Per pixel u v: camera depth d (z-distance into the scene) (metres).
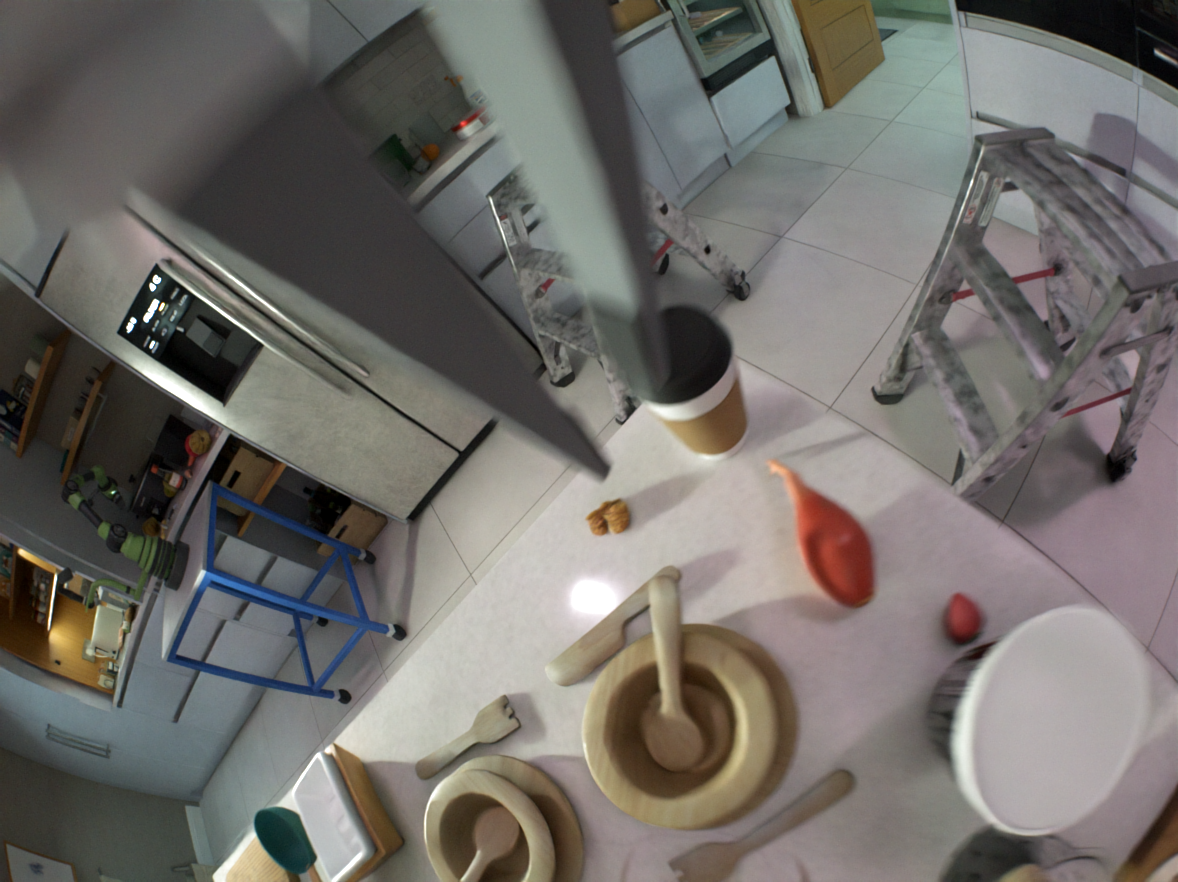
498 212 1.286
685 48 1.433
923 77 1.633
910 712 0.188
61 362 1.053
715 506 0.307
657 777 0.223
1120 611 0.550
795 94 1.825
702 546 0.299
